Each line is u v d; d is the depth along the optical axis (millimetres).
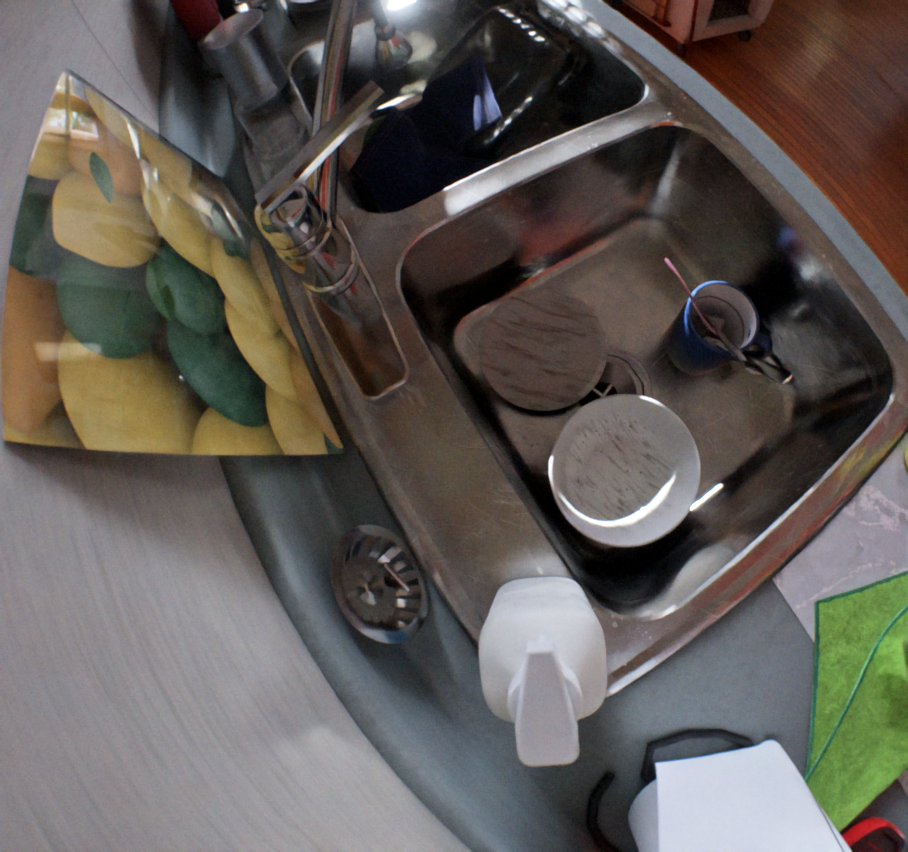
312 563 235
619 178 485
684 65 475
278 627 186
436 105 581
